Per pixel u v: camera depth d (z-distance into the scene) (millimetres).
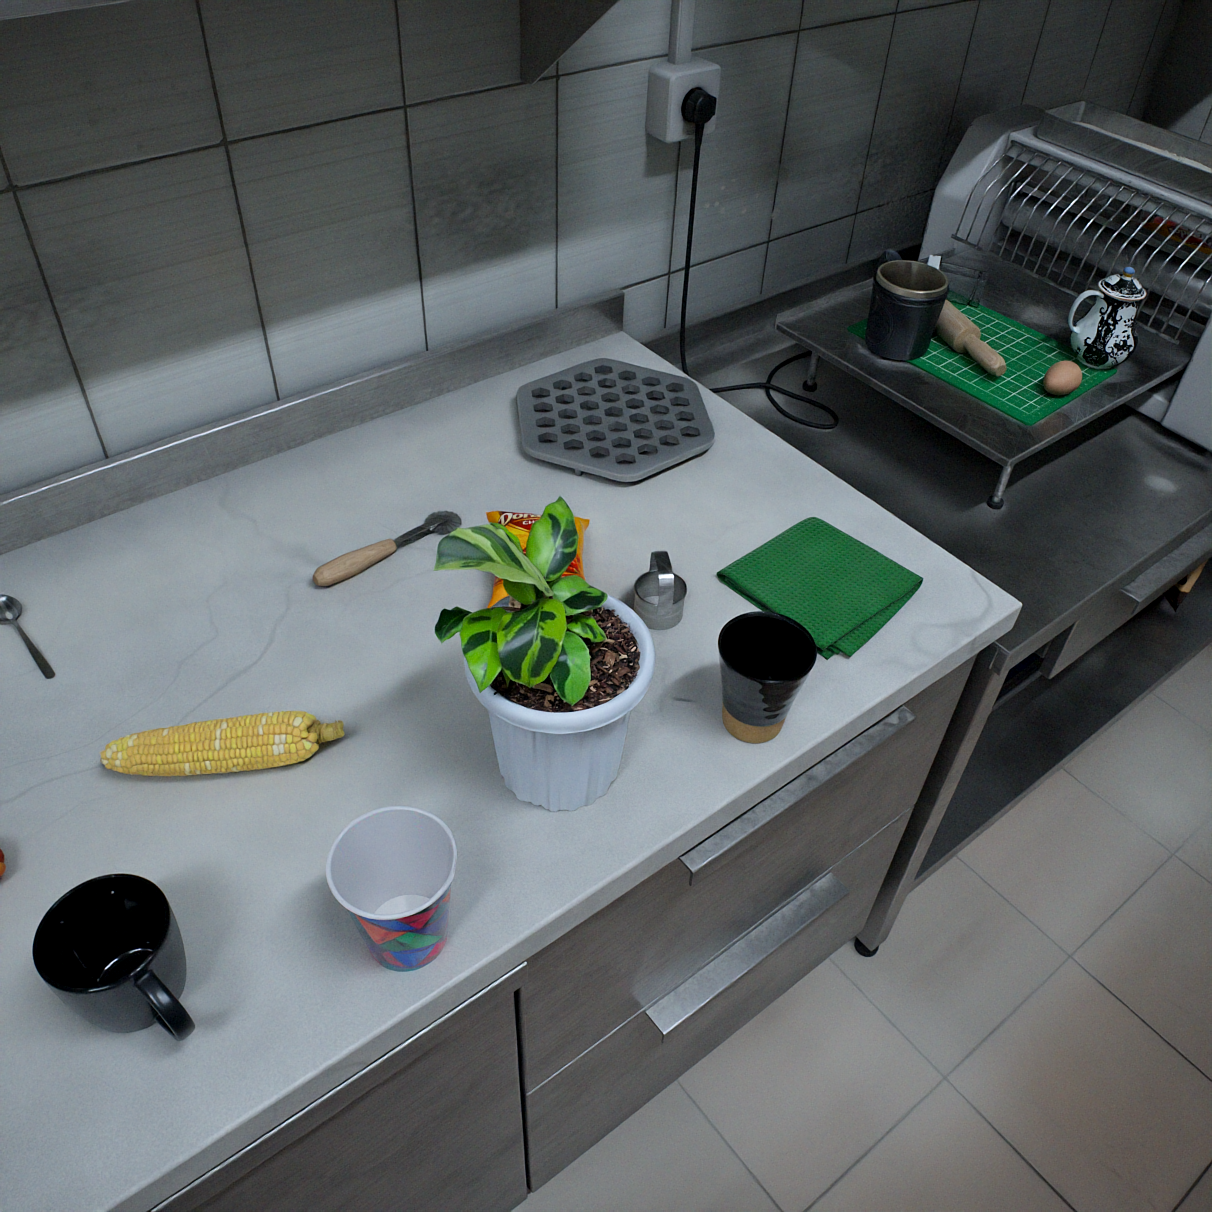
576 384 1309
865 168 1618
